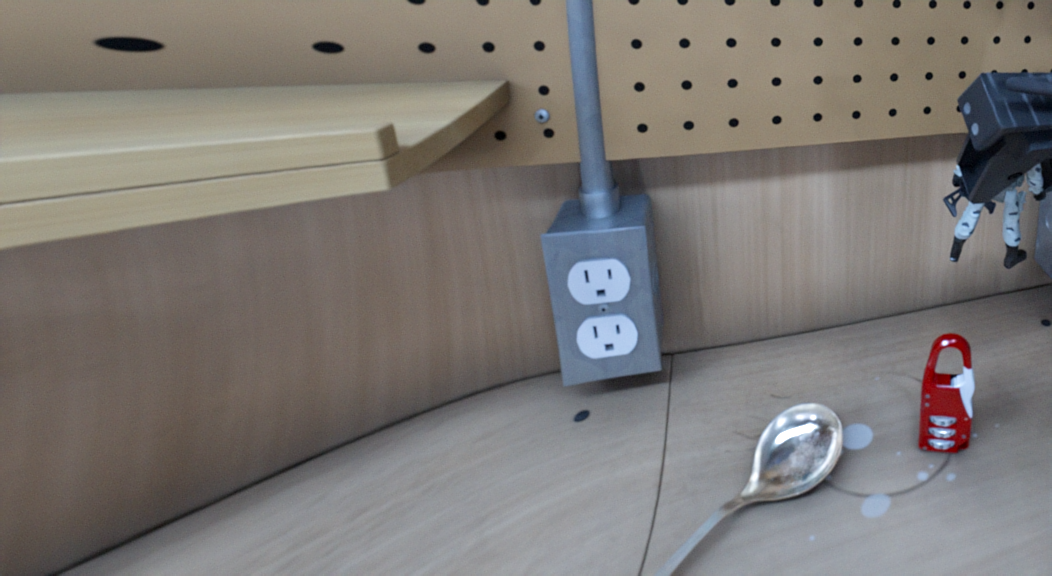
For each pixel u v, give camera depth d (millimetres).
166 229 303
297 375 331
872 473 319
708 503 292
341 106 250
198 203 193
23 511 324
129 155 188
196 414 326
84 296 305
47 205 188
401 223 323
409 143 214
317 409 338
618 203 342
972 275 484
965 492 311
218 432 331
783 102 361
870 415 361
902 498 304
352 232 318
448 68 290
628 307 334
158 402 322
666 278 388
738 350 408
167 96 261
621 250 325
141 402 321
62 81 266
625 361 341
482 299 347
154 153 189
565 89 314
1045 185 335
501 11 292
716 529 280
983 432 353
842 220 427
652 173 368
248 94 264
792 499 298
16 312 303
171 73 269
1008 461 333
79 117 242
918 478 318
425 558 288
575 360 329
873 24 371
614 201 337
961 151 302
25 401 313
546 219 350
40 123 237
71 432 319
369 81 281
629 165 362
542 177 343
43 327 306
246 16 268
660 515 286
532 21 299
